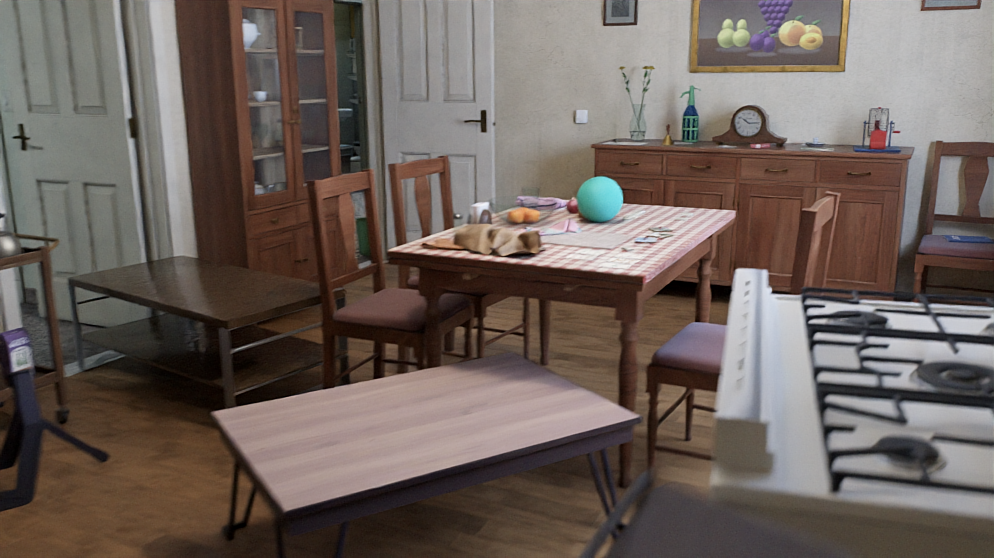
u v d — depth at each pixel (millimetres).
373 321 3236
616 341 4433
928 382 1302
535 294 2866
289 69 4596
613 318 4836
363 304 3403
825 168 4560
